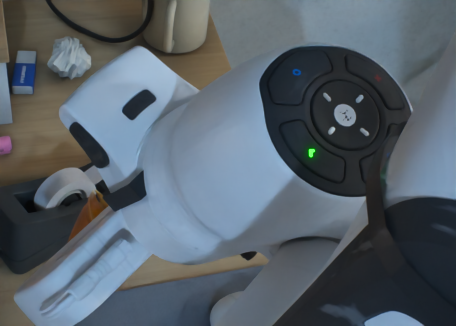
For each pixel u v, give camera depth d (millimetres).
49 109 908
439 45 1291
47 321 519
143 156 450
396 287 232
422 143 232
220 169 369
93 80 475
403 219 229
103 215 550
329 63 357
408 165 235
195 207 402
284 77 352
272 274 400
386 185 244
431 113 233
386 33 1245
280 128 342
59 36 993
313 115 346
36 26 1002
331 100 352
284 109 344
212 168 374
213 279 771
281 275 394
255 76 358
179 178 404
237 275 776
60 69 912
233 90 365
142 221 463
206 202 391
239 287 767
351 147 346
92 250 501
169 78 486
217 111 370
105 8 1038
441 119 228
